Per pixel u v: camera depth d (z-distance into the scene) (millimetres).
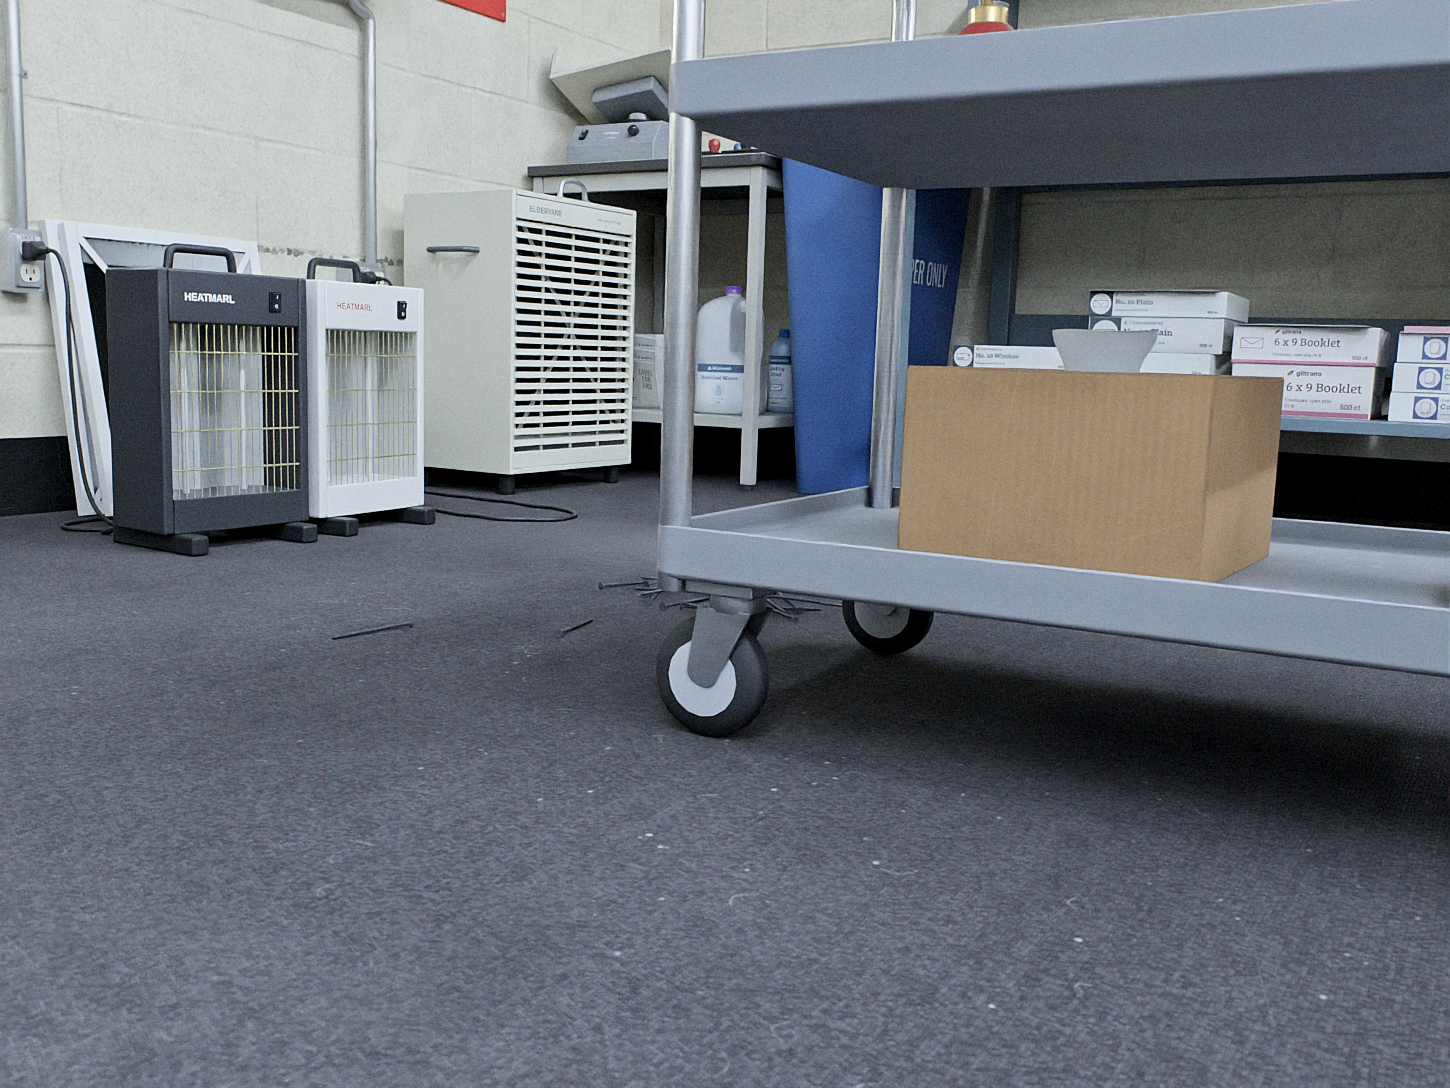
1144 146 1060
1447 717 1221
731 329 3098
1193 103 881
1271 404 1087
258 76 2580
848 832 877
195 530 1924
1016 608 913
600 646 1401
